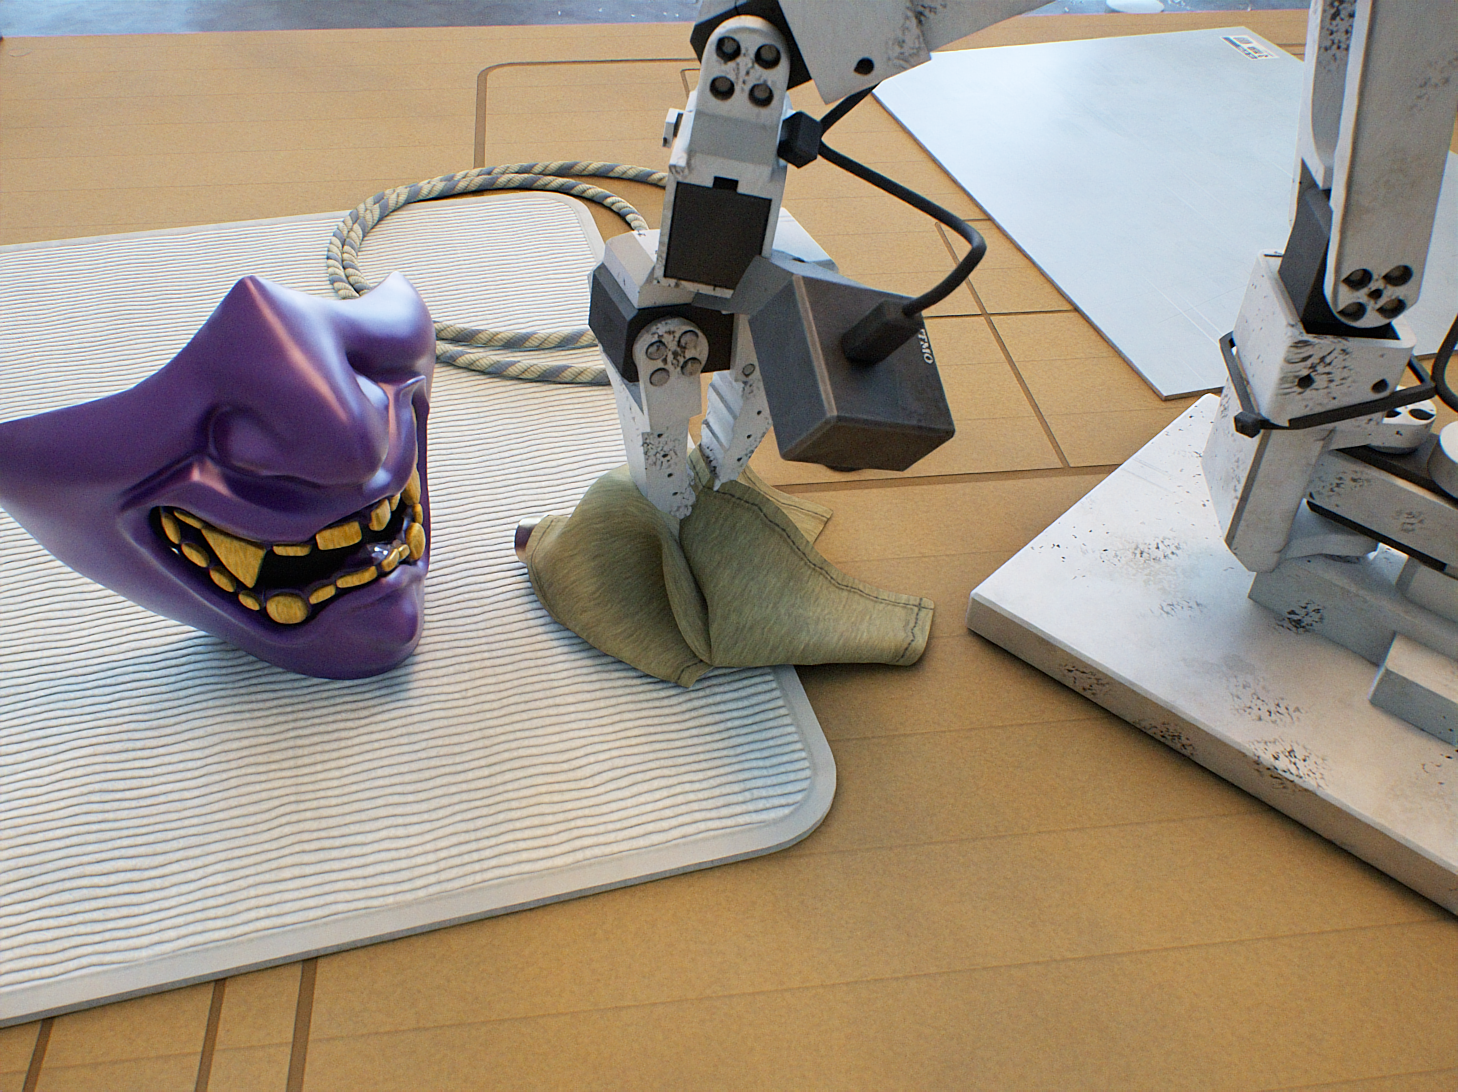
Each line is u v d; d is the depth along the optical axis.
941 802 0.396
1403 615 0.407
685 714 0.416
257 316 0.365
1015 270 0.649
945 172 0.733
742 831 0.382
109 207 0.677
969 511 0.503
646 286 0.367
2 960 0.344
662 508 0.437
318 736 0.405
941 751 0.411
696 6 0.974
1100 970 0.354
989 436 0.541
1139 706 0.414
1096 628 0.431
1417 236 0.337
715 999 0.345
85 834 0.375
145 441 0.365
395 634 0.402
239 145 0.738
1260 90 0.830
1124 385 0.573
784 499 0.502
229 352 0.364
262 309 0.366
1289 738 0.396
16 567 0.460
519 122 0.771
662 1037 0.336
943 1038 0.338
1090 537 0.466
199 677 0.423
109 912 0.356
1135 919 0.367
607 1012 0.341
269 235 0.650
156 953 0.347
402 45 0.861
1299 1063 0.335
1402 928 0.366
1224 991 0.350
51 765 0.394
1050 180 0.722
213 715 0.411
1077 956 0.357
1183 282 0.638
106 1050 0.330
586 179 0.715
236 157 0.726
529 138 0.754
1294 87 0.835
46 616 0.442
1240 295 0.630
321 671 0.420
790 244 0.389
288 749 0.401
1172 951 0.359
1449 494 0.388
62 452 0.367
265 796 0.387
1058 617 0.434
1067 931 0.363
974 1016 0.343
